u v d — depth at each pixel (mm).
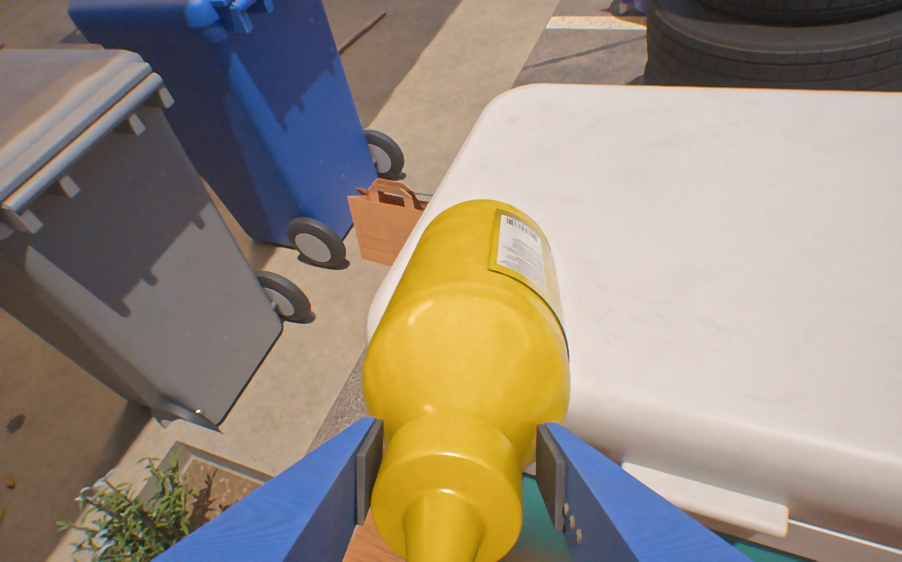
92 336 1326
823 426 242
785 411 249
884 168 322
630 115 398
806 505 256
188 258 1456
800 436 242
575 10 2736
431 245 222
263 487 101
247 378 1720
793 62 1423
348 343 1756
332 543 105
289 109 1692
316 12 1727
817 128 352
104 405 1804
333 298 1888
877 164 325
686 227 325
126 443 1694
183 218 1424
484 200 264
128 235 1299
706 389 263
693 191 341
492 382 153
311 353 1761
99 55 1242
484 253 200
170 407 1485
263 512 90
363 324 1791
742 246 309
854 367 255
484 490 128
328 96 1839
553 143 396
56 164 1062
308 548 87
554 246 337
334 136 1899
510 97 442
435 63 2701
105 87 1178
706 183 343
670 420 260
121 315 1316
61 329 1387
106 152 1223
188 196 1426
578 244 334
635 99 408
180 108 1689
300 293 1738
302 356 1761
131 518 787
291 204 1855
